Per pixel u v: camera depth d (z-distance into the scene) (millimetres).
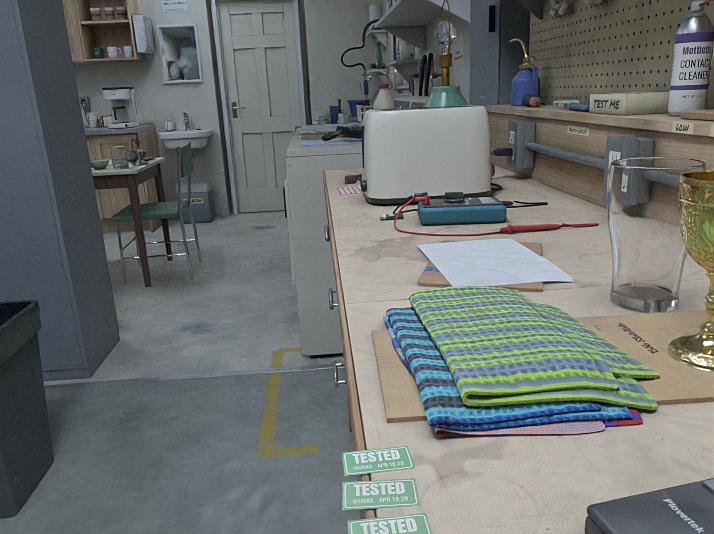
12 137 2216
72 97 2515
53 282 2384
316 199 2384
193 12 5277
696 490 314
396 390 464
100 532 1613
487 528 321
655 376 462
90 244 2607
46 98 2269
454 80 2869
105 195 5089
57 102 2364
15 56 2138
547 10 1613
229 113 5606
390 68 5119
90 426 2142
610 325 568
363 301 675
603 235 911
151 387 2412
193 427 2105
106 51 5282
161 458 1932
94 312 2603
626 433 401
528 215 1071
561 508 334
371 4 5373
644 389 441
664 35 1089
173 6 5249
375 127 1176
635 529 289
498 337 479
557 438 399
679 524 291
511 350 456
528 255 808
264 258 4230
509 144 1473
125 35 5258
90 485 1812
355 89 5572
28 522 1664
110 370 2581
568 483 354
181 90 5454
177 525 1626
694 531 286
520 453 385
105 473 1868
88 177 2633
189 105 5497
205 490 1765
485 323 509
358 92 5582
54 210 2303
